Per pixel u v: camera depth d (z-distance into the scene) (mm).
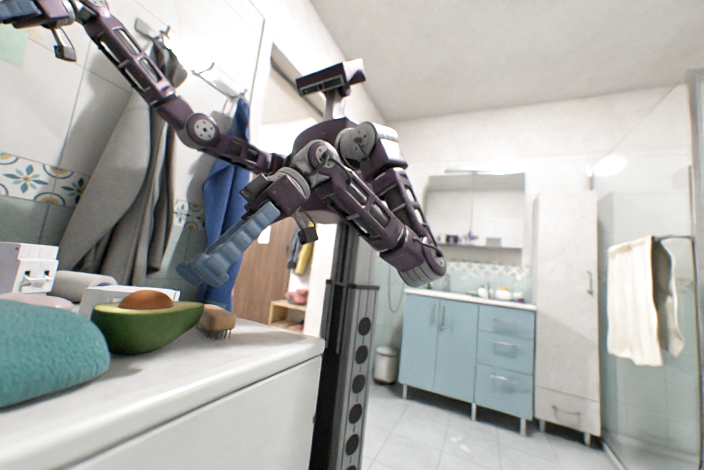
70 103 791
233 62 1267
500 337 1936
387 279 2811
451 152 2751
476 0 1645
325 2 1761
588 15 1670
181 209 1082
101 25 610
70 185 796
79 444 178
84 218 749
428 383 2078
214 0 1172
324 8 1802
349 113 2321
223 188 1132
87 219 749
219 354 323
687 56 1876
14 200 708
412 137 2949
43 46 742
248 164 900
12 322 202
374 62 2223
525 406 1817
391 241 526
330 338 923
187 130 752
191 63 1086
